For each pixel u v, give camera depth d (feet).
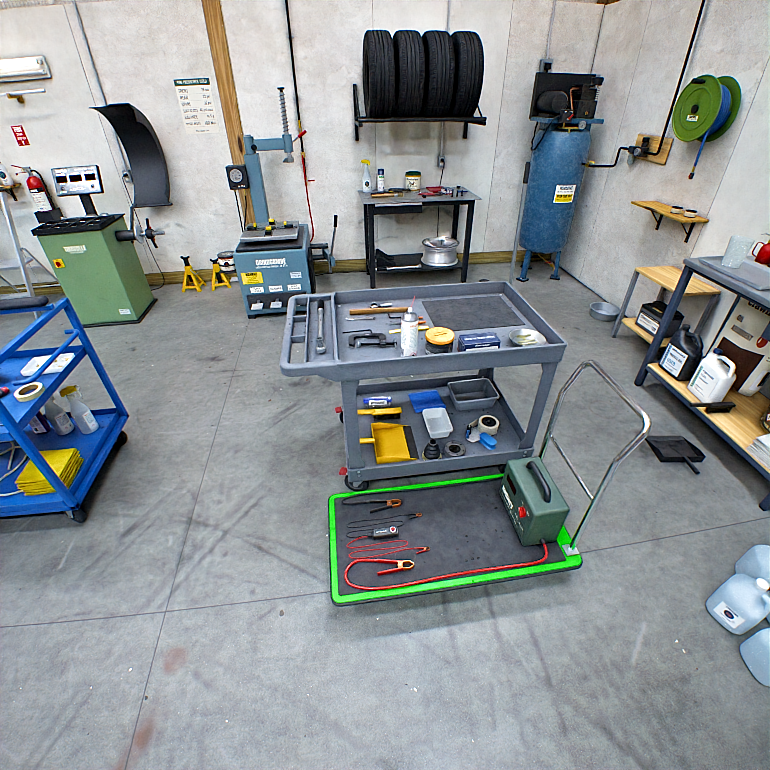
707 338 8.834
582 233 13.116
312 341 5.343
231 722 4.064
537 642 4.683
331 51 10.584
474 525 5.399
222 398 8.585
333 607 5.061
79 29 9.454
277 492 6.555
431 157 12.583
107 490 6.578
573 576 5.337
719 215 8.201
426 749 3.882
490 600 5.107
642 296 10.732
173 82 10.467
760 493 6.348
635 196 10.570
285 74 10.751
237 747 3.891
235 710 4.153
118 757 3.784
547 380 5.429
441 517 5.510
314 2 9.894
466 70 9.571
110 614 4.951
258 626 4.869
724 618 4.645
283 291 11.204
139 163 11.385
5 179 10.861
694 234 8.881
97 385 9.013
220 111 11.045
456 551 5.093
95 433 6.777
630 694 4.206
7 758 3.711
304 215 13.110
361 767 3.770
